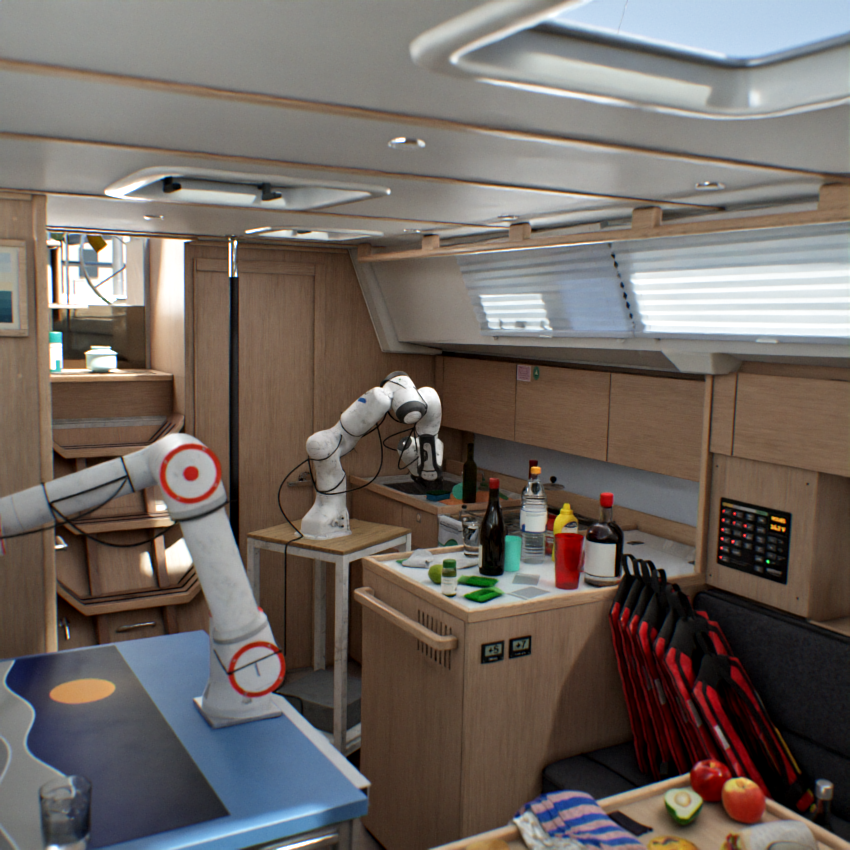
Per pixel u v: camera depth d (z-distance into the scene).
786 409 2.623
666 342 2.847
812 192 2.104
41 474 2.528
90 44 1.040
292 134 1.548
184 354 4.064
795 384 2.594
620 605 2.621
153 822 1.642
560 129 1.456
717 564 2.887
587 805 1.838
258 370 4.239
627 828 1.827
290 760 1.882
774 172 1.786
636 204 2.403
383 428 4.588
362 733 3.097
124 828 1.621
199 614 3.878
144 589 3.810
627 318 2.934
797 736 2.565
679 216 2.567
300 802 1.723
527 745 2.655
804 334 2.358
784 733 2.599
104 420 4.114
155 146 1.695
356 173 1.923
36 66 1.122
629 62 1.172
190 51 1.059
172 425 4.090
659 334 2.820
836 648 2.467
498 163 1.798
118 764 1.847
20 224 2.434
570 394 3.784
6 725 2.006
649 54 1.186
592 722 2.768
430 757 2.712
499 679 2.578
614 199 2.253
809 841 1.726
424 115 1.375
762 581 2.742
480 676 2.544
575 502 3.905
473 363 4.387
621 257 2.829
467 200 2.400
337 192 2.381
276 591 4.409
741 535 2.797
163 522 3.868
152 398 4.208
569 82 1.132
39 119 1.470
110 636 3.686
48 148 1.743
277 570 4.399
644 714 2.555
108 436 4.071
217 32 0.984
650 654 2.477
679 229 2.331
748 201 2.290
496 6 0.864
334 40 1.003
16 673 2.289
